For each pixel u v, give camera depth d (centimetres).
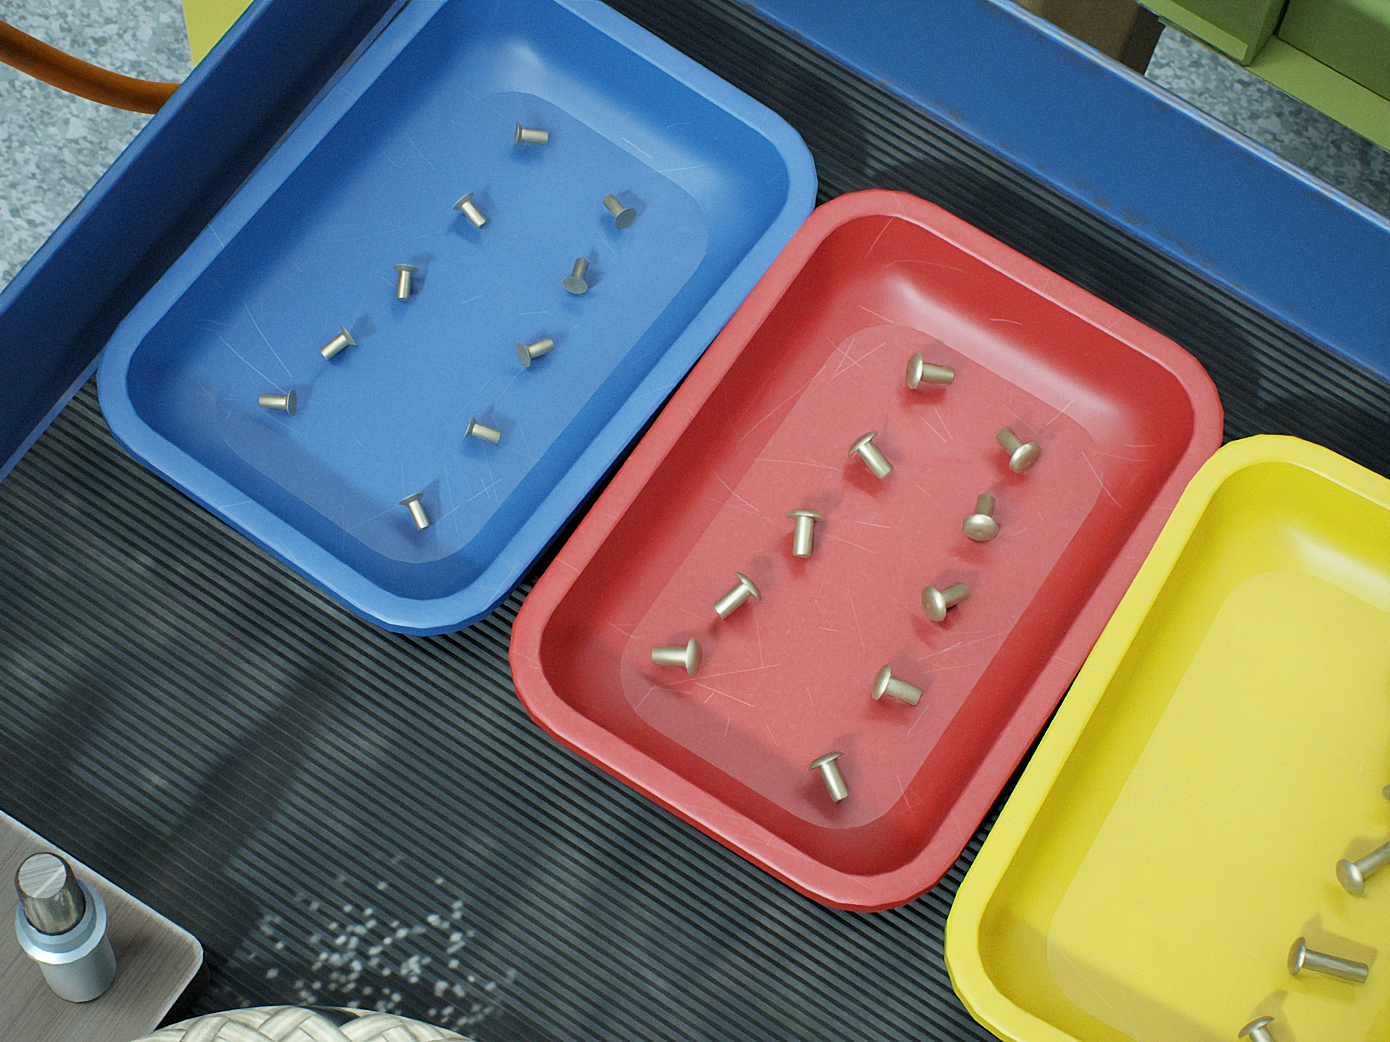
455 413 60.2
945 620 58.9
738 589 58.3
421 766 57.7
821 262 60.4
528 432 60.1
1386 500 58.3
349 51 63.3
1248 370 61.3
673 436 58.4
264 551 59.2
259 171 60.1
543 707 56.3
